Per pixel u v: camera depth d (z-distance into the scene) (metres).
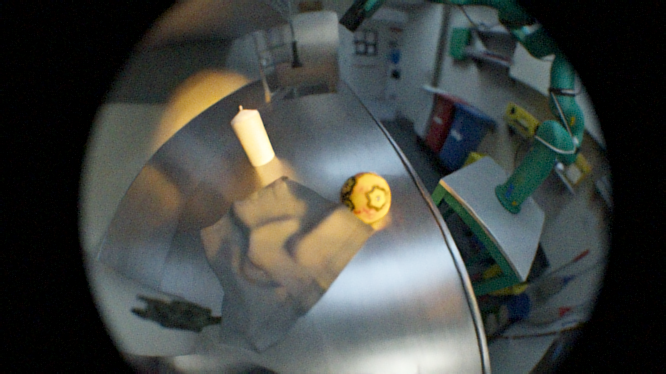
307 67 0.993
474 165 0.456
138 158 0.127
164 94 0.151
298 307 0.160
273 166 0.342
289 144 0.401
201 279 0.180
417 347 0.134
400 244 0.220
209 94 0.331
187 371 0.075
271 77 0.874
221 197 0.289
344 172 0.318
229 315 0.139
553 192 0.437
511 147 0.749
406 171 0.318
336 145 0.385
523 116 0.461
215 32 0.176
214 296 0.167
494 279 0.305
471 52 0.605
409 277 0.190
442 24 0.704
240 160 0.372
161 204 0.197
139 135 0.116
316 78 1.090
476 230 0.340
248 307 0.136
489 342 0.549
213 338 0.128
